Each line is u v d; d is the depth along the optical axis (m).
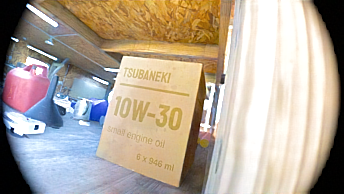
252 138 0.059
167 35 0.916
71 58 5.601
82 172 0.224
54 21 2.843
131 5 0.707
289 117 0.052
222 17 0.540
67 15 0.825
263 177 0.051
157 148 0.284
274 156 0.051
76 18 0.889
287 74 0.056
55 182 0.170
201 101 0.382
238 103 0.070
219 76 1.163
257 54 0.068
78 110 0.755
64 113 0.762
